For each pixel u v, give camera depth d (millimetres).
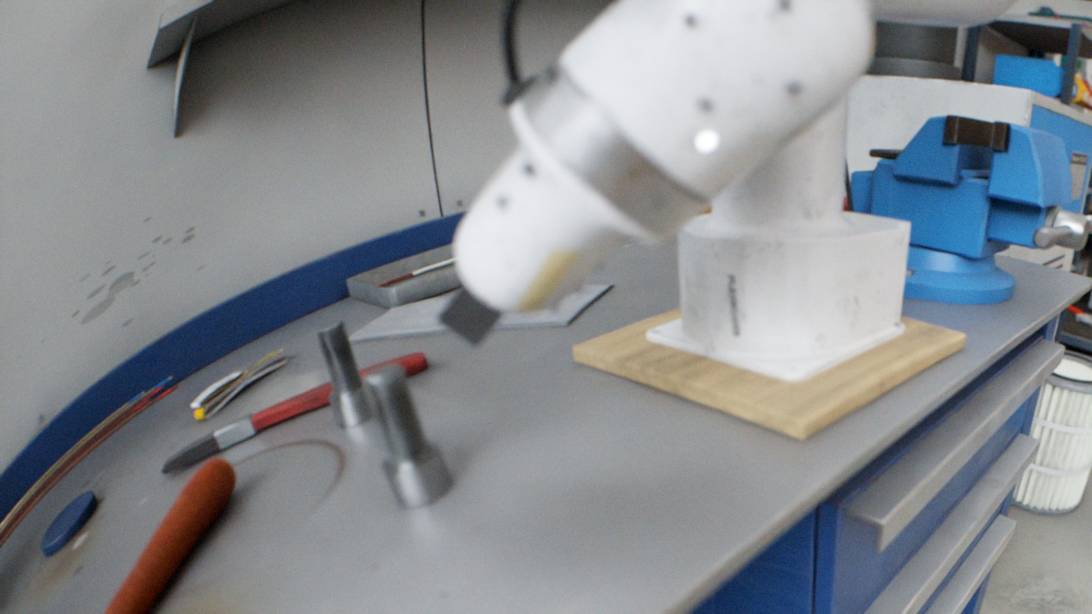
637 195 164
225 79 277
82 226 205
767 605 479
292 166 435
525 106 144
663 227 183
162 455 300
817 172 295
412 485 245
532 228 163
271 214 446
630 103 140
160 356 381
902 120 788
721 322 335
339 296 554
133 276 318
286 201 454
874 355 370
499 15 528
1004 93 692
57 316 230
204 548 224
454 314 191
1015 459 706
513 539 238
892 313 387
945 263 509
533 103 142
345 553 227
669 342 367
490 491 264
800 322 333
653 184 163
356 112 463
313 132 432
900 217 506
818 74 147
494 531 242
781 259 305
